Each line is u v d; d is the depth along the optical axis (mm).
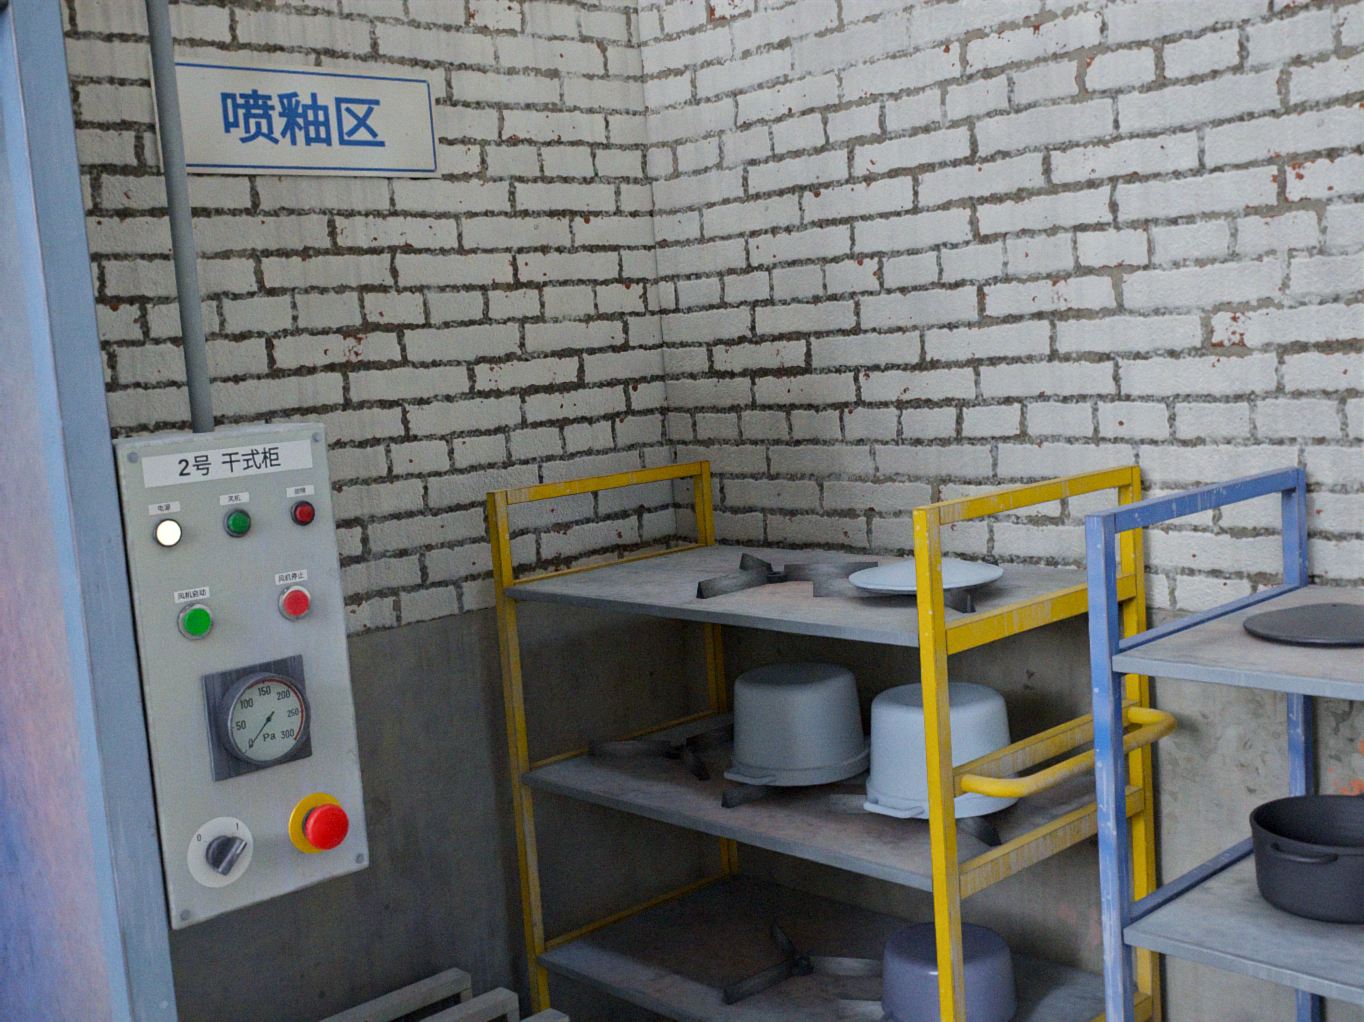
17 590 1344
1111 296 2267
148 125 2276
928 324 2515
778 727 2335
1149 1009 2304
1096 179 2259
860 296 2611
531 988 2660
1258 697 2179
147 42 2270
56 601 1281
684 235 2901
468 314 2678
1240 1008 2265
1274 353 2098
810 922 2695
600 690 2910
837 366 2669
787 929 2671
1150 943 1747
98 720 1205
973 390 2468
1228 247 2126
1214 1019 2299
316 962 2514
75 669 1219
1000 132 2367
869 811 2256
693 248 2888
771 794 2382
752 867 2993
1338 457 2053
